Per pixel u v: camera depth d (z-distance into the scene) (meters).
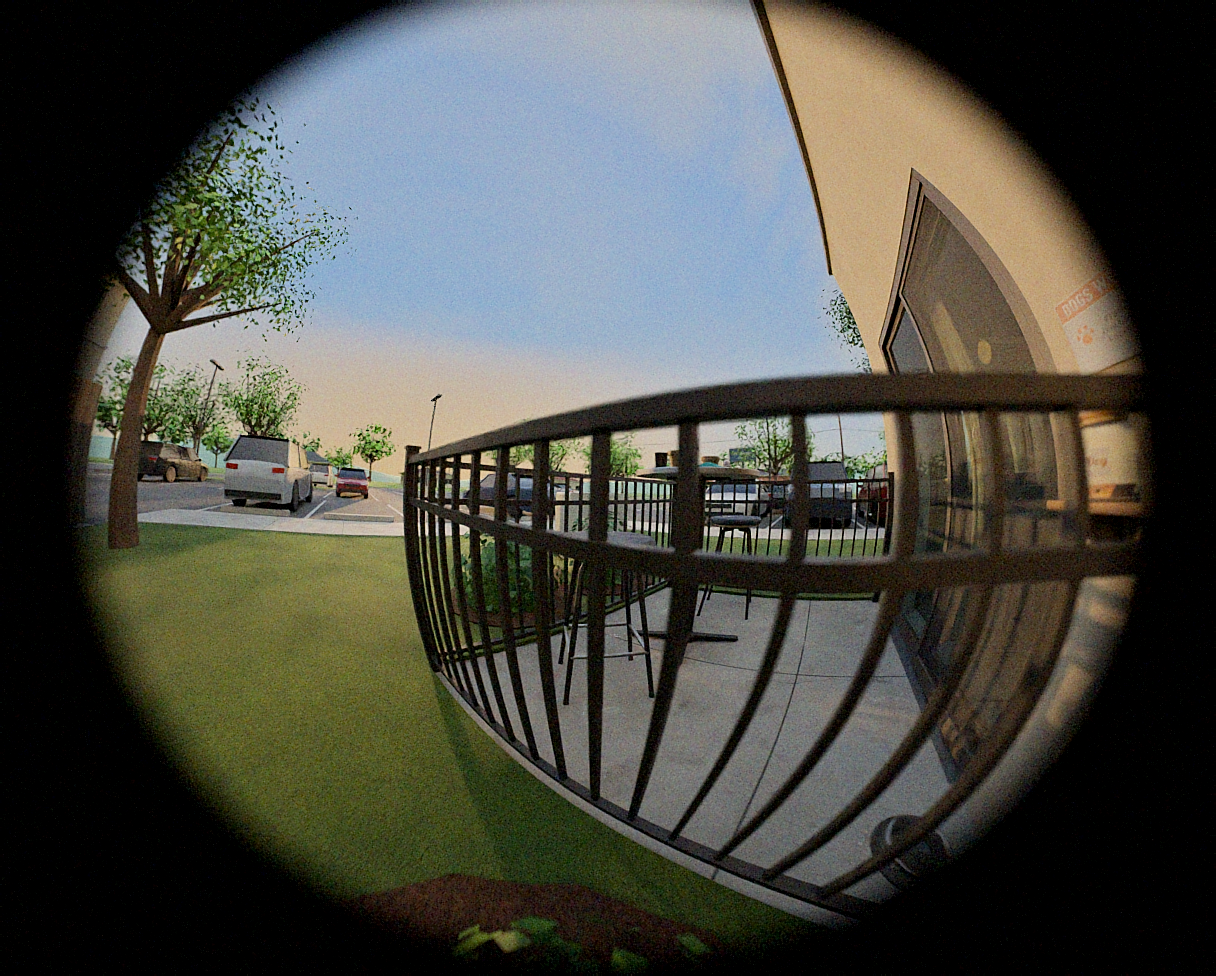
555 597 2.085
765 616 1.625
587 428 0.333
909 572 0.119
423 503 0.761
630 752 0.538
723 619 1.694
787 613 0.189
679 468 0.272
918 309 0.543
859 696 0.113
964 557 0.082
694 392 0.254
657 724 0.242
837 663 0.805
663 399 0.274
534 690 0.904
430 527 0.729
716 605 1.978
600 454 0.334
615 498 1.935
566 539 0.351
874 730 0.297
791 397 0.197
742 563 0.221
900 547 0.132
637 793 0.222
